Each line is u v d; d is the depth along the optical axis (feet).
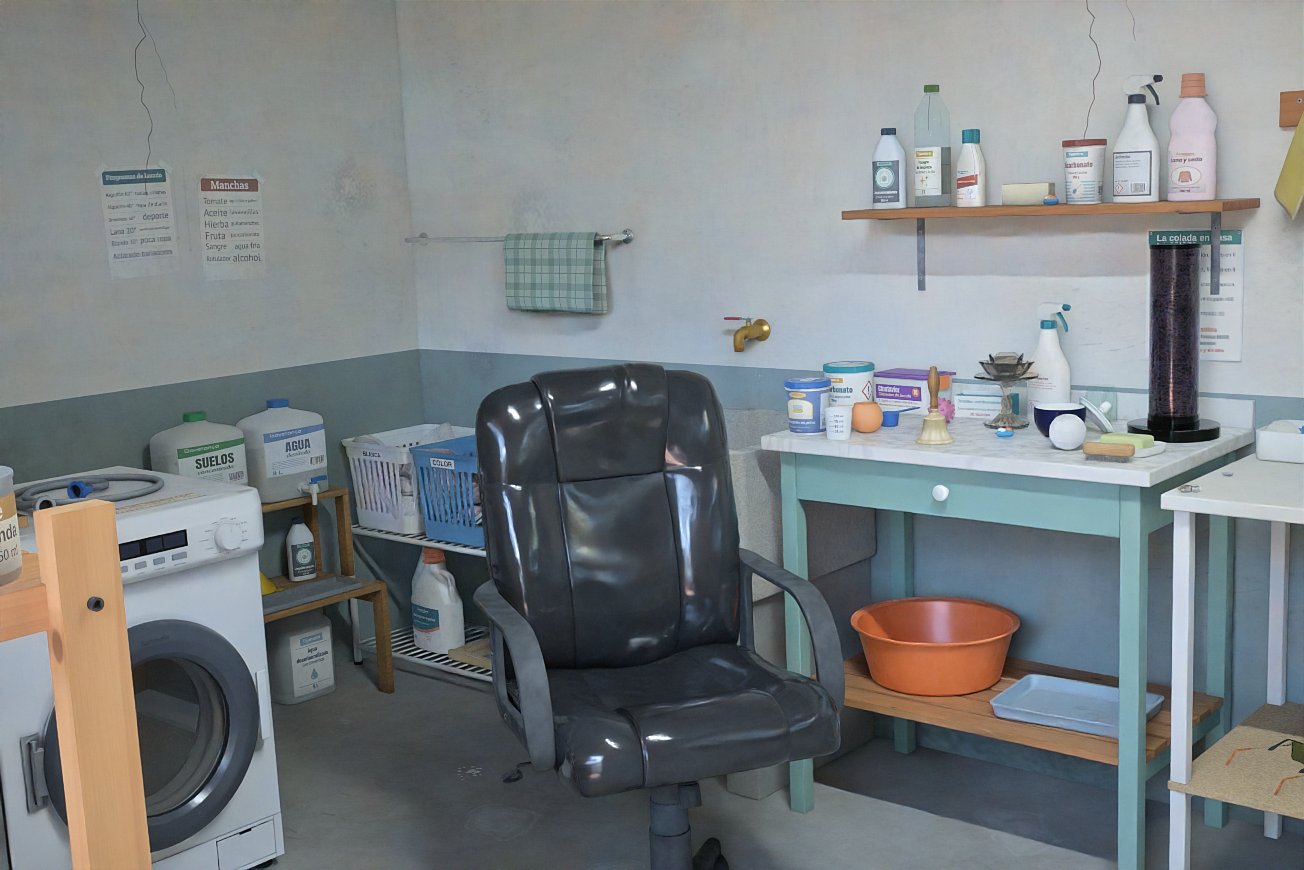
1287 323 10.365
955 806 11.576
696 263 13.593
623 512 9.930
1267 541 10.679
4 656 9.295
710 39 13.118
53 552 3.374
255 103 14.442
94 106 13.216
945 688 11.038
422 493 14.690
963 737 12.544
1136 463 9.536
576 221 14.452
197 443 13.479
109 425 13.547
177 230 13.916
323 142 15.066
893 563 12.452
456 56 15.156
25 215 12.822
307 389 15.141
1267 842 10.741
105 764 3.501
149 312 13.764
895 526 12.385
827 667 9.169
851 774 12.280
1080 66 11.029
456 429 15.901
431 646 15.240
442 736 13.535
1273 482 9.278
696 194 13.474
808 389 11.022
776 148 12.849
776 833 11.234
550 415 9.659
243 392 14.579
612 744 8.368
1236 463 9.905
